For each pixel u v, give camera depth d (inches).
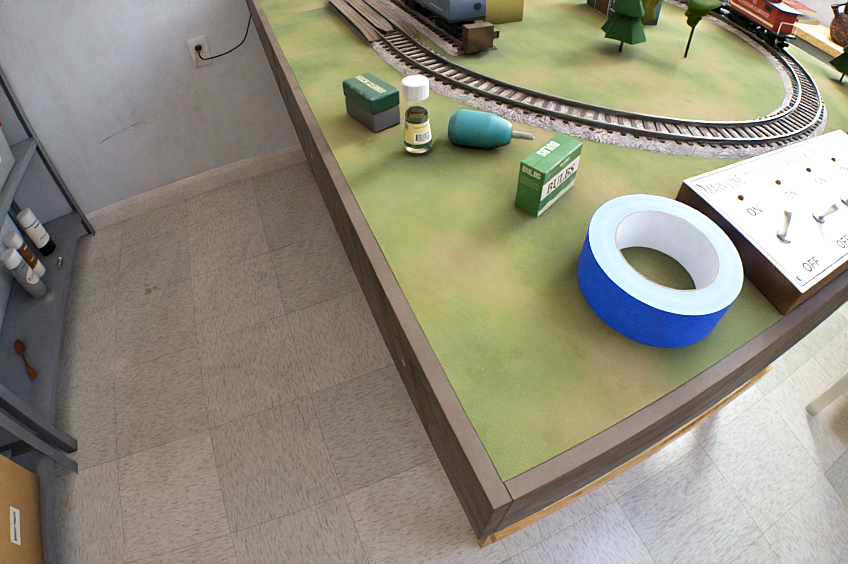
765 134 18.32
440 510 40.75
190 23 54.10
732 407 46.08
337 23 27.94
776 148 17.68
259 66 63.15
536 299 12.61
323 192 21.06
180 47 55.78
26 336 47.04
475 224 14.63
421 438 45.67
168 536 38.01
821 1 55.93
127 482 41.33
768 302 12.30
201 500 40.75
